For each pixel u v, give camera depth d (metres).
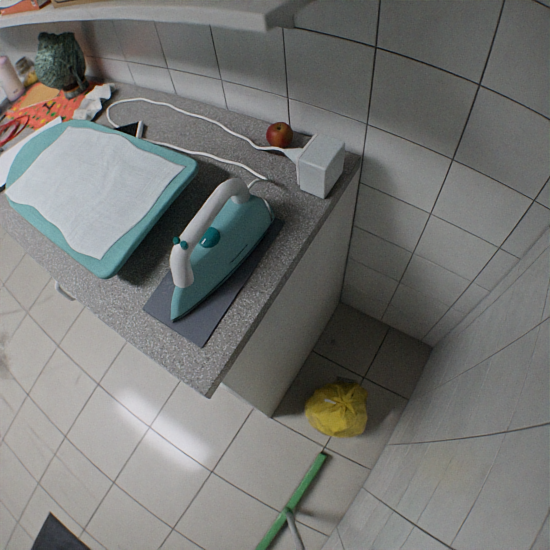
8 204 0.864
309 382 1.486
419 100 0.645
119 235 0.683
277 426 1.405
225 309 0.680
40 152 0.840
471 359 0.867
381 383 1.464
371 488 1.101
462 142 0.665
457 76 0.554
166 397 1.475
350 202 0.957
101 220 0.705
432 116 0.658
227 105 0.961
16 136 1.025
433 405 0.998
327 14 0.584
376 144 0.806
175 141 0.909
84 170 0.782
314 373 1.503
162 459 1.343
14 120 1.064
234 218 0.682
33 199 0.755
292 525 0.970
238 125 0.920
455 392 0.854
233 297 0.691
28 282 1.782
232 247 0.677
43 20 0.439
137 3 0.348
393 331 1.568
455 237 0.905
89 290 0.717
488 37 0.456
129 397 1.476
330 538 1.137
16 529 1.098
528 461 0.347
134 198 0.725
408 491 0.732
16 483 1.233
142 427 1.411
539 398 0.414
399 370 1.484
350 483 1.273
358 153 0.862
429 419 0.953
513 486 0.343
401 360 1.504
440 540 0.426
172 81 0.986
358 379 1.479
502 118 0.565
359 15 0.554
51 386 1.496
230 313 0.680
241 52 0.770
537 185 0.625
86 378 1.518
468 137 0.647
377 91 0.682
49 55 0.876
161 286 0.709
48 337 1.620
